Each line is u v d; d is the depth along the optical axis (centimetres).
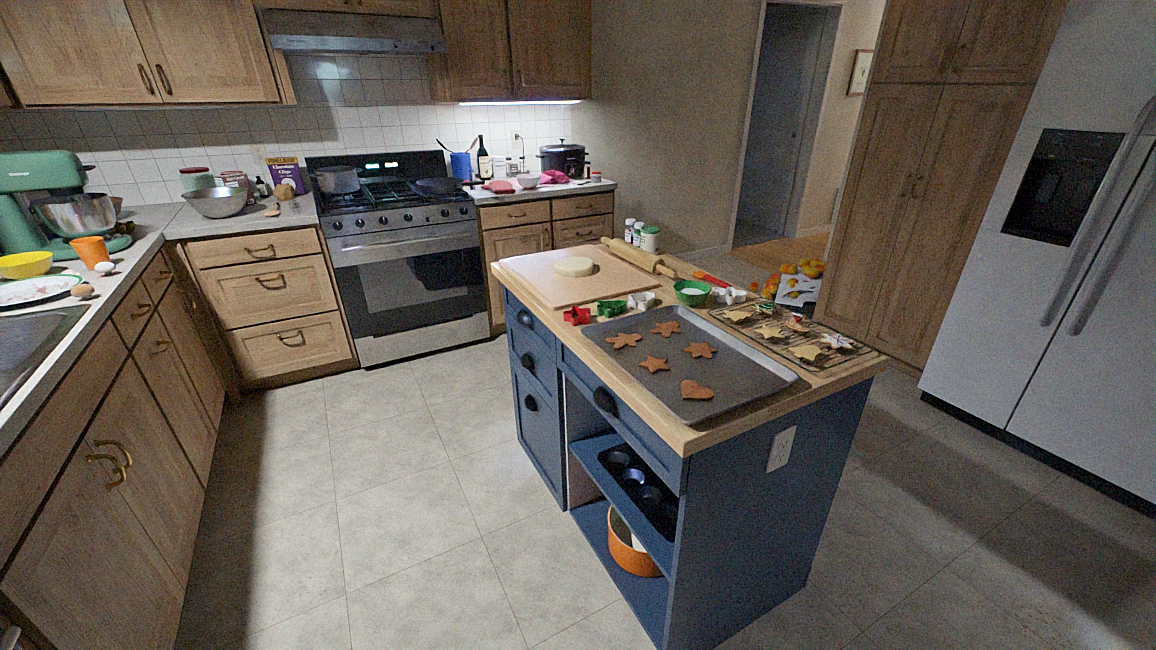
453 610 152.6
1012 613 152.5
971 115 212.4
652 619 137.9
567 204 291.5
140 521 131.1
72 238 173.4
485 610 152.6
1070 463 202.2
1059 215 190.8
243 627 147.8
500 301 297.0
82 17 188.4
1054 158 179.8
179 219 219.9
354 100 268.5
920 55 224.0
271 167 255.4
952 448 220.3
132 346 155.9
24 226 166.4
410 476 203.7
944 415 241.9
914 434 228.9
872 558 169.7
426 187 253.7
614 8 317.8
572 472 165.3
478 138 309.2
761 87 503.5
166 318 187.3
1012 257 198.3
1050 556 170.8
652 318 130.5
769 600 148.7
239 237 217.8
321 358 258.0
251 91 221.7
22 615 86.2
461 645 143.2
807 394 101.3
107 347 138.3
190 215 226.3
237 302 228.2
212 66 212.0
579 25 280.8
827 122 459.8
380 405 247.6
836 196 510.7
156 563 133.5
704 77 373.1
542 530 179.6
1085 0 164.0
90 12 188.8
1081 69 168.6
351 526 181.0
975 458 214.6
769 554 133.5
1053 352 193.9
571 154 305.0
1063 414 195.9
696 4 344.8
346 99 266.5
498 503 190.9
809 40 446.0
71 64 192.0
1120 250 170.7
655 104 362.0
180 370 187.1
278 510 187.6
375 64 266.3
